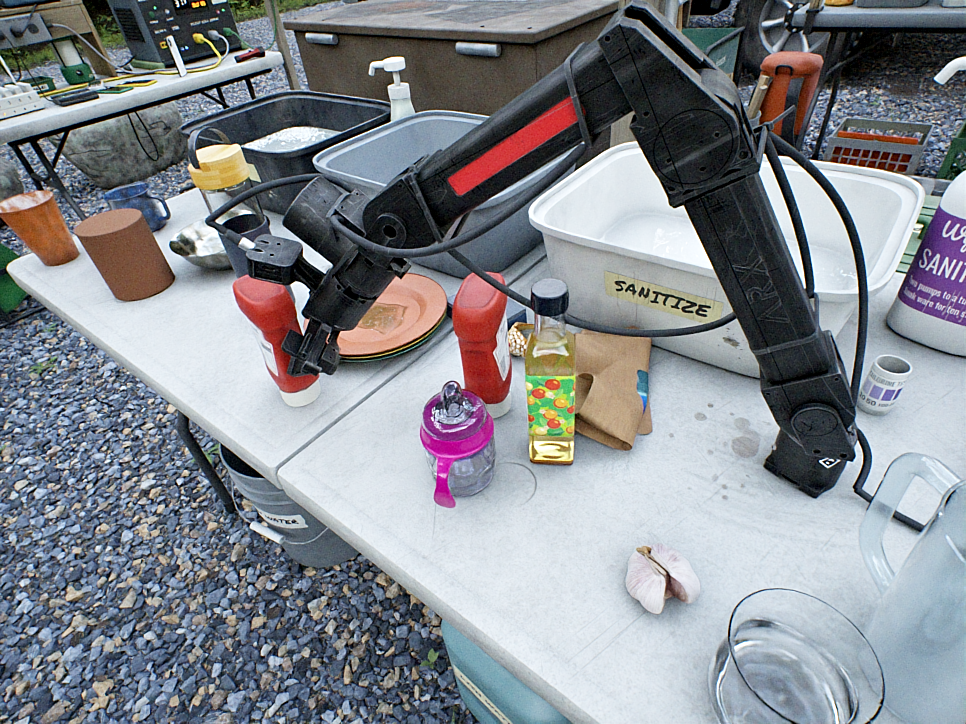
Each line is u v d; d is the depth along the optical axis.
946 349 0.663
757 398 0.641
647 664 0.436
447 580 0.504
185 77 2.355
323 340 0.580
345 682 1.150
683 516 0.532
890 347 0.686
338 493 0.593
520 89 1.075
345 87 1.381
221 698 1.148
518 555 0.517
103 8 17.638
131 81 2.331
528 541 0.527
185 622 1.286
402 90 1.102
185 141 3.887
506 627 0.467
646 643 0.447
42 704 1.177
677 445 0.599
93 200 3.431
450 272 0.905
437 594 0.497
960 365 0.652
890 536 0.499
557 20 1.040
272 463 0.635
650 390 0.667
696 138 0.358
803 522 0.516
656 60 0.338
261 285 0.620
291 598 1.304
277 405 0.709
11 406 1.953
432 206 0.469
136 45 2.528
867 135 2.512
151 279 0.941
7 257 2.300
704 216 0.404
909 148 2.448
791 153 0.426
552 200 0.774
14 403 1.965
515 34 1.003
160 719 1.137
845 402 0.461
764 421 0.614
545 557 0.512
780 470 0.548
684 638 0.448
